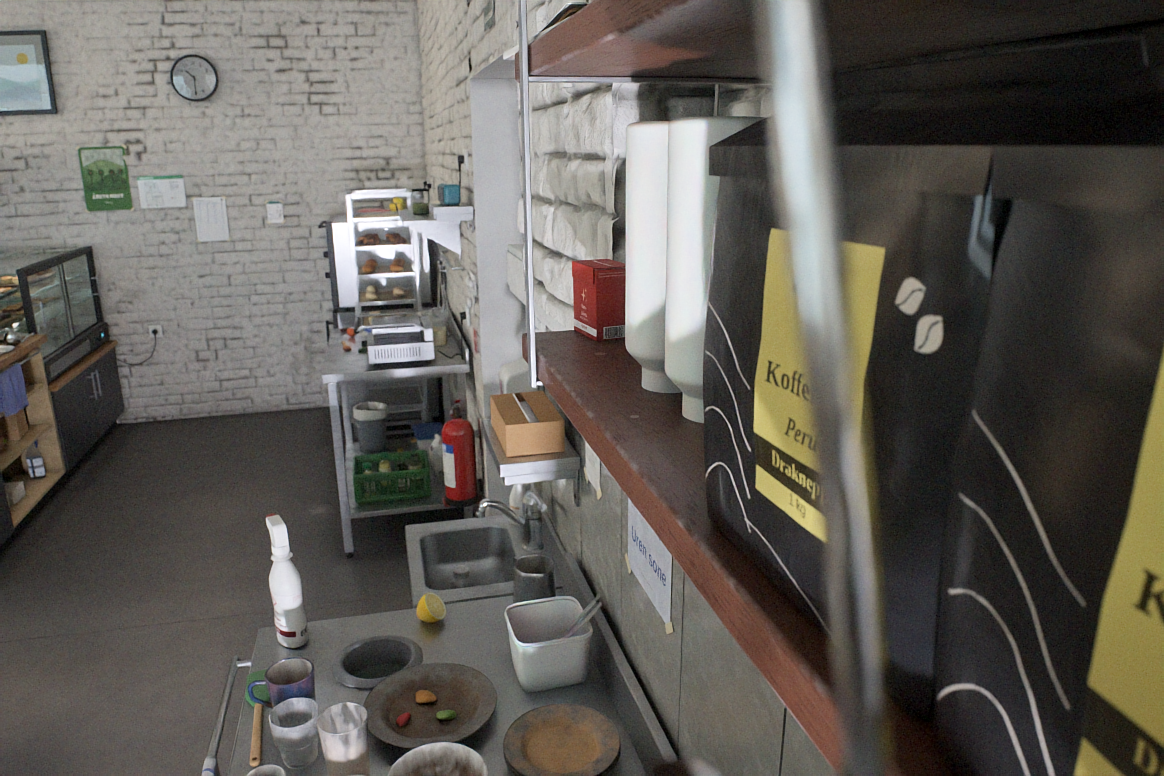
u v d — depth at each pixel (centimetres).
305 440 539.6
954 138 23.2
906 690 26.8
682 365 55.5
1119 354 17.0
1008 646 21.1
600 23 48.9
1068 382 18.6
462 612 174.8
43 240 534.0
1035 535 19.7
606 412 59.7
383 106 563.8
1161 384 15.8
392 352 365.8
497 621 171.3
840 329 5.8
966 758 23.3
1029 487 19.9
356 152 567.7
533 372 77.9
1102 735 17.6
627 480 51.2
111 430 561.3
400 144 573.5
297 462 501.2
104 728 265.8
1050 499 19.2
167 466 496.4
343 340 420.3
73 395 478.4
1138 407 16.4
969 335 22.8
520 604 157.9
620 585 147.0
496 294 329.7
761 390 33.7
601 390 65.1
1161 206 15.8
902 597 26.4
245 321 580.1
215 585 357.8
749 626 34.6
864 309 26.8
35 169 521.8
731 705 99.7
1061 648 18.8
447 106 406.9
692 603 110.7
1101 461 17.5
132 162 534.3
